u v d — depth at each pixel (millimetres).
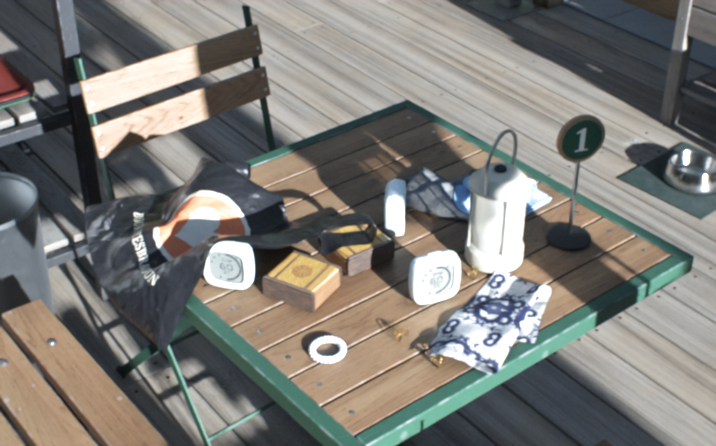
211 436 2381
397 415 1493
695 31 3505
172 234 1804
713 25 3442
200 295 1714
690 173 3343
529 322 1657
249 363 1584
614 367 2706
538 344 1616
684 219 3246
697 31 3499
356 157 2063
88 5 4565
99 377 1987
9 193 2479
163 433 2520
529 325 1651
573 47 4228
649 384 2655
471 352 1576
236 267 1704
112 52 4192
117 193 3365
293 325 1654
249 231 1849
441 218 1893
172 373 2689
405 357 1593
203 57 2338
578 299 1706
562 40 4280
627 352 2753
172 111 2319
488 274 1761
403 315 1673
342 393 1533
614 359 2731
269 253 1807
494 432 2522
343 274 1764
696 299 2930
